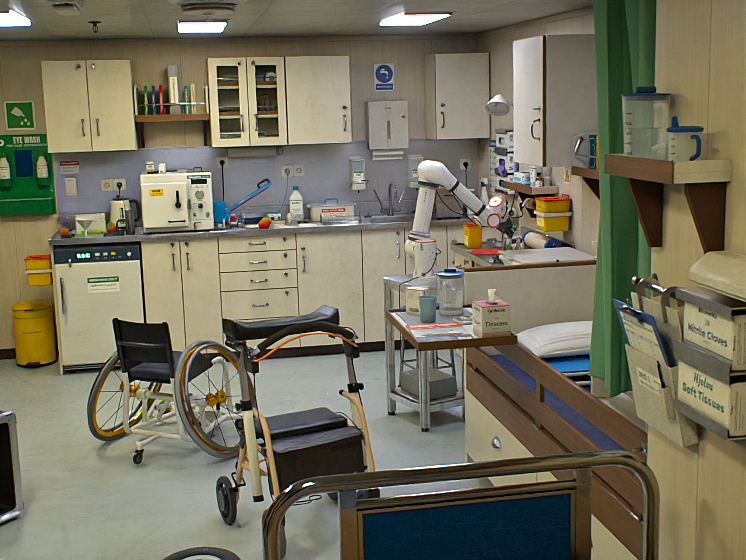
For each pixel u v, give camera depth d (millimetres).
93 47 7005
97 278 6661
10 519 4407
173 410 5571
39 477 4899
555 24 5935
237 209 7344
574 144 5210
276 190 7395
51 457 5174
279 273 6902
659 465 2652
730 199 2231
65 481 4837
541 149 5214
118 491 4693
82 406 6042
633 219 2932
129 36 6803
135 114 6862
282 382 6443
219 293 6848
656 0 2519
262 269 6876
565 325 4527
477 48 7502
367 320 7070
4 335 7209
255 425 4099
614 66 2815
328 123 7068
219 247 6798
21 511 4412
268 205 7402
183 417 4855
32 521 4379
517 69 5511
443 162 7591
